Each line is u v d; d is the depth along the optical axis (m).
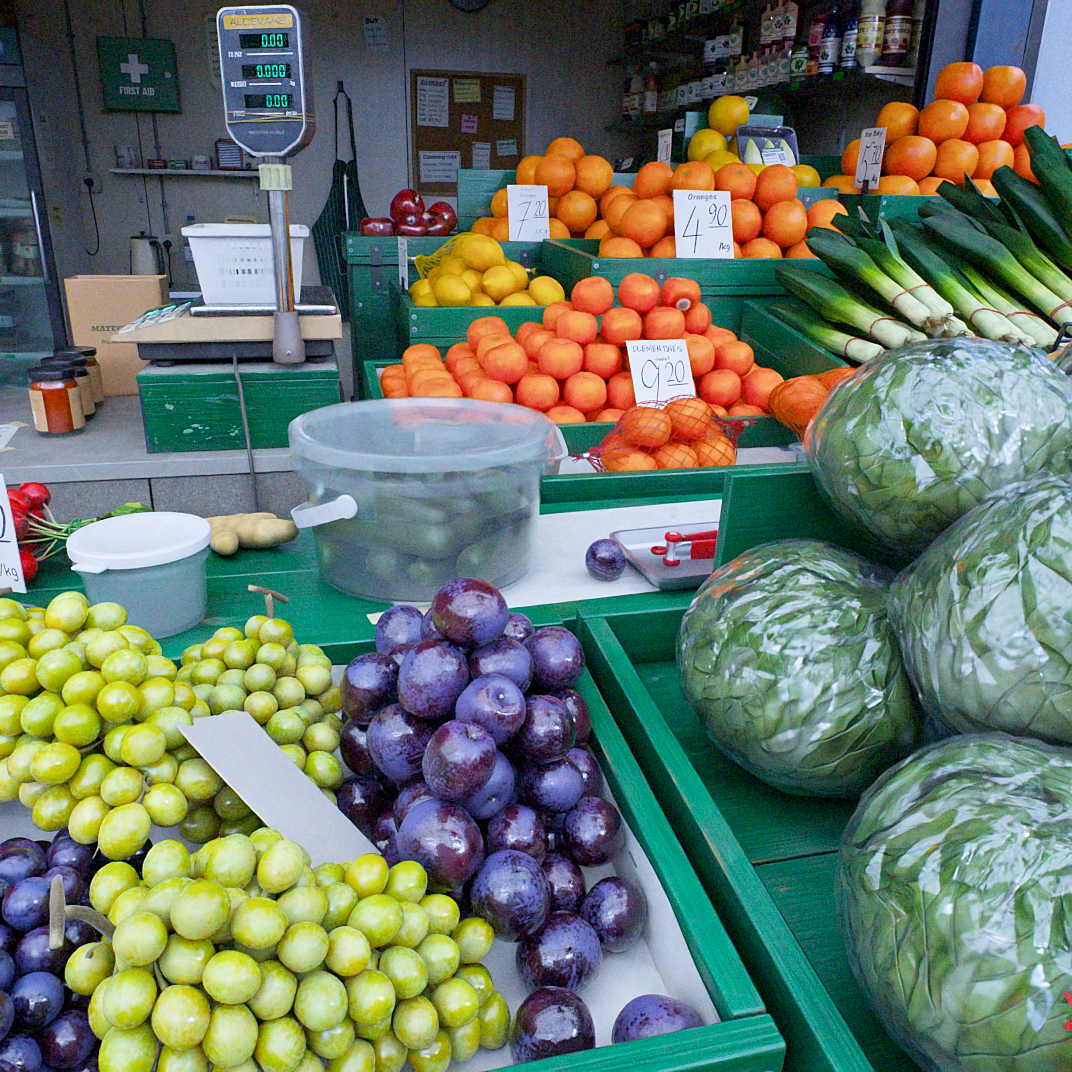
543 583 0.802
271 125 1.261
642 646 0.721
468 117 4.358
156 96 3.931
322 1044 0.362
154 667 0.477
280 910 0.357
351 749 0.548
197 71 4.041
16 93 3.362
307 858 0.415
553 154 1.926
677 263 1.600
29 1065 0.333
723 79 3.304
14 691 0.449
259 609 0.742
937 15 2.266
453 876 0.436
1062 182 1.615
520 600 0.767
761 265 1.639
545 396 1.259
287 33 1.215
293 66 1.227
